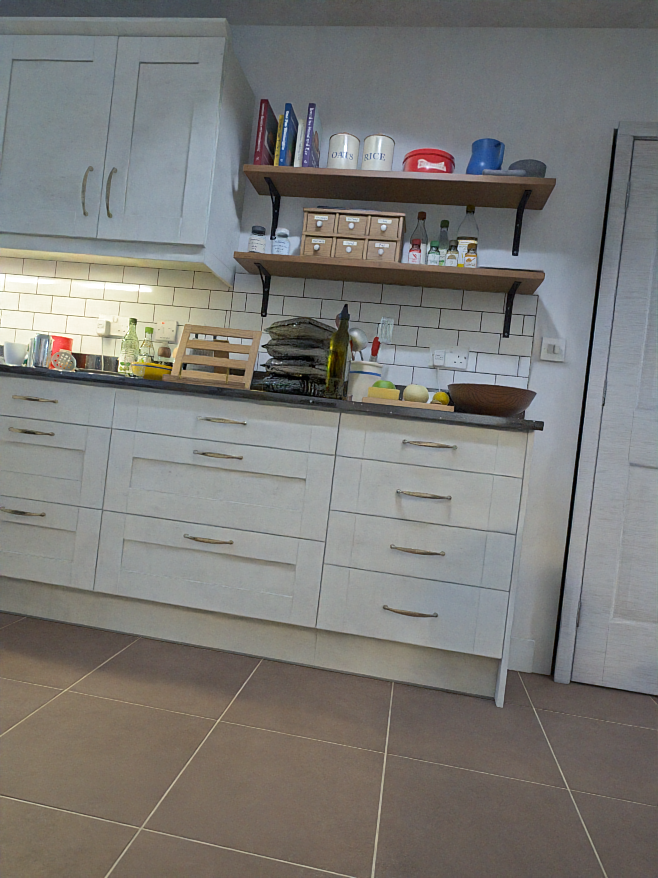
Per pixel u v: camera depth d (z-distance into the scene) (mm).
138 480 2078
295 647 2029
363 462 1950
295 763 1431
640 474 2124
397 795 1349
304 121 2200
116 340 2469
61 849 1071
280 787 1329
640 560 2118
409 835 1217
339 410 1985
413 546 1922
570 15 2154
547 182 2010
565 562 2594
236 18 2375
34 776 1269
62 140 2139
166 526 2052
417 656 1965
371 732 1623
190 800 1249
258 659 2035
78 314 2497
